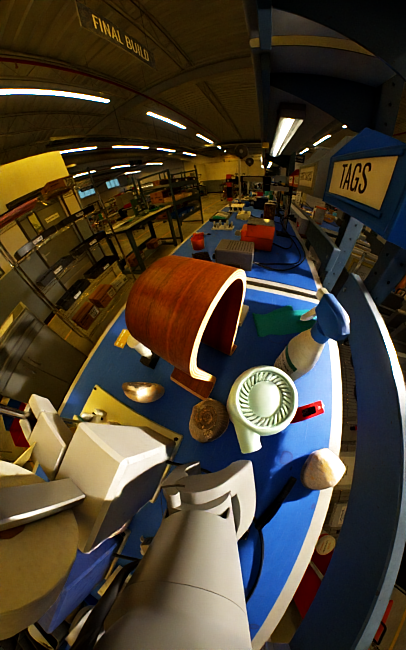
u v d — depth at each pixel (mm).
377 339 152
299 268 541
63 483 58
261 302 446
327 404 235
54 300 2061
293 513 113
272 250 652
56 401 991
